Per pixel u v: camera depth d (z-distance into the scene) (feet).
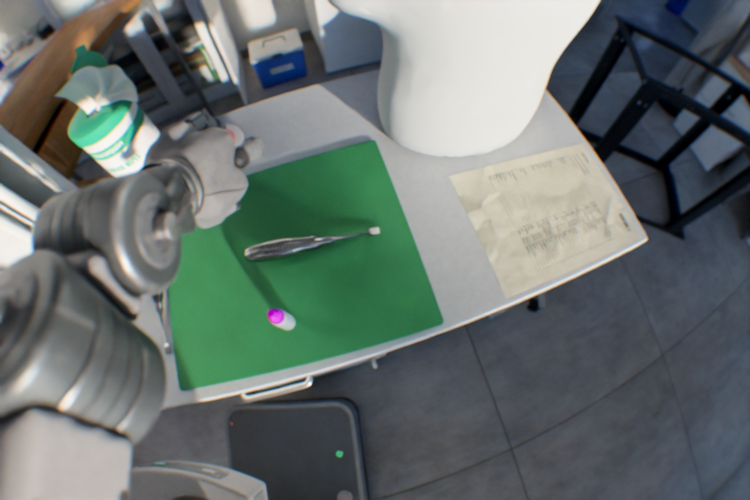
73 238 0.373
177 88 5.305
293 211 1.555
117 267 0.397
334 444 2.942
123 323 0.375
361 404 3.836
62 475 0.204
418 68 1.173
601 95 5.947
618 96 5.965
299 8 5.967
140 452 3.502
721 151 4.419
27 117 1.796
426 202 1.560
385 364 4.028
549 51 1.037
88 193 0.399
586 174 1.608
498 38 0.928
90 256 0.360
